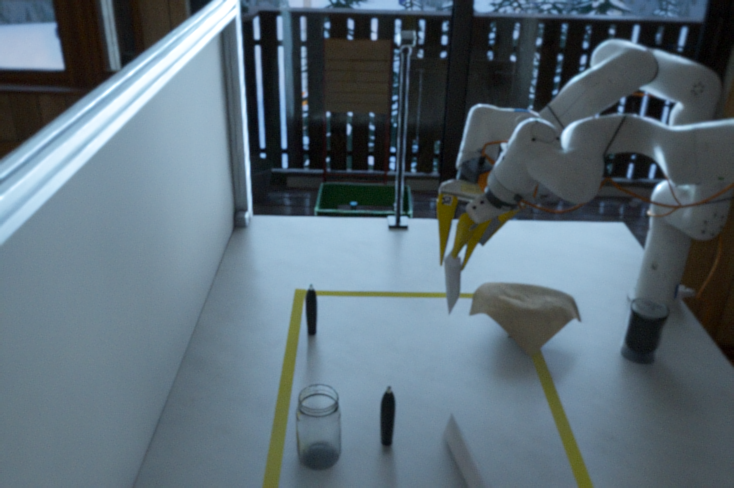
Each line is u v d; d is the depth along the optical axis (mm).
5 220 648
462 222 1175
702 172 949
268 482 1163
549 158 1033
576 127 1083
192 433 1262
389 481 1171
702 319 2712
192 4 2261
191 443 1240
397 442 1253
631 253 1928
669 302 1653
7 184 662
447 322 1603
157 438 1249
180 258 1424
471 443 1255
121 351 1079
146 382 1210
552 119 1442
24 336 765
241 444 1240
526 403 1356
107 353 1019
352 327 1576
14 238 739
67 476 886
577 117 1401
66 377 877
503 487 1164
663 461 1225
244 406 1331
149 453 1216
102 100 941
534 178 1075
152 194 1225
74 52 2363
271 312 1624
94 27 2324
